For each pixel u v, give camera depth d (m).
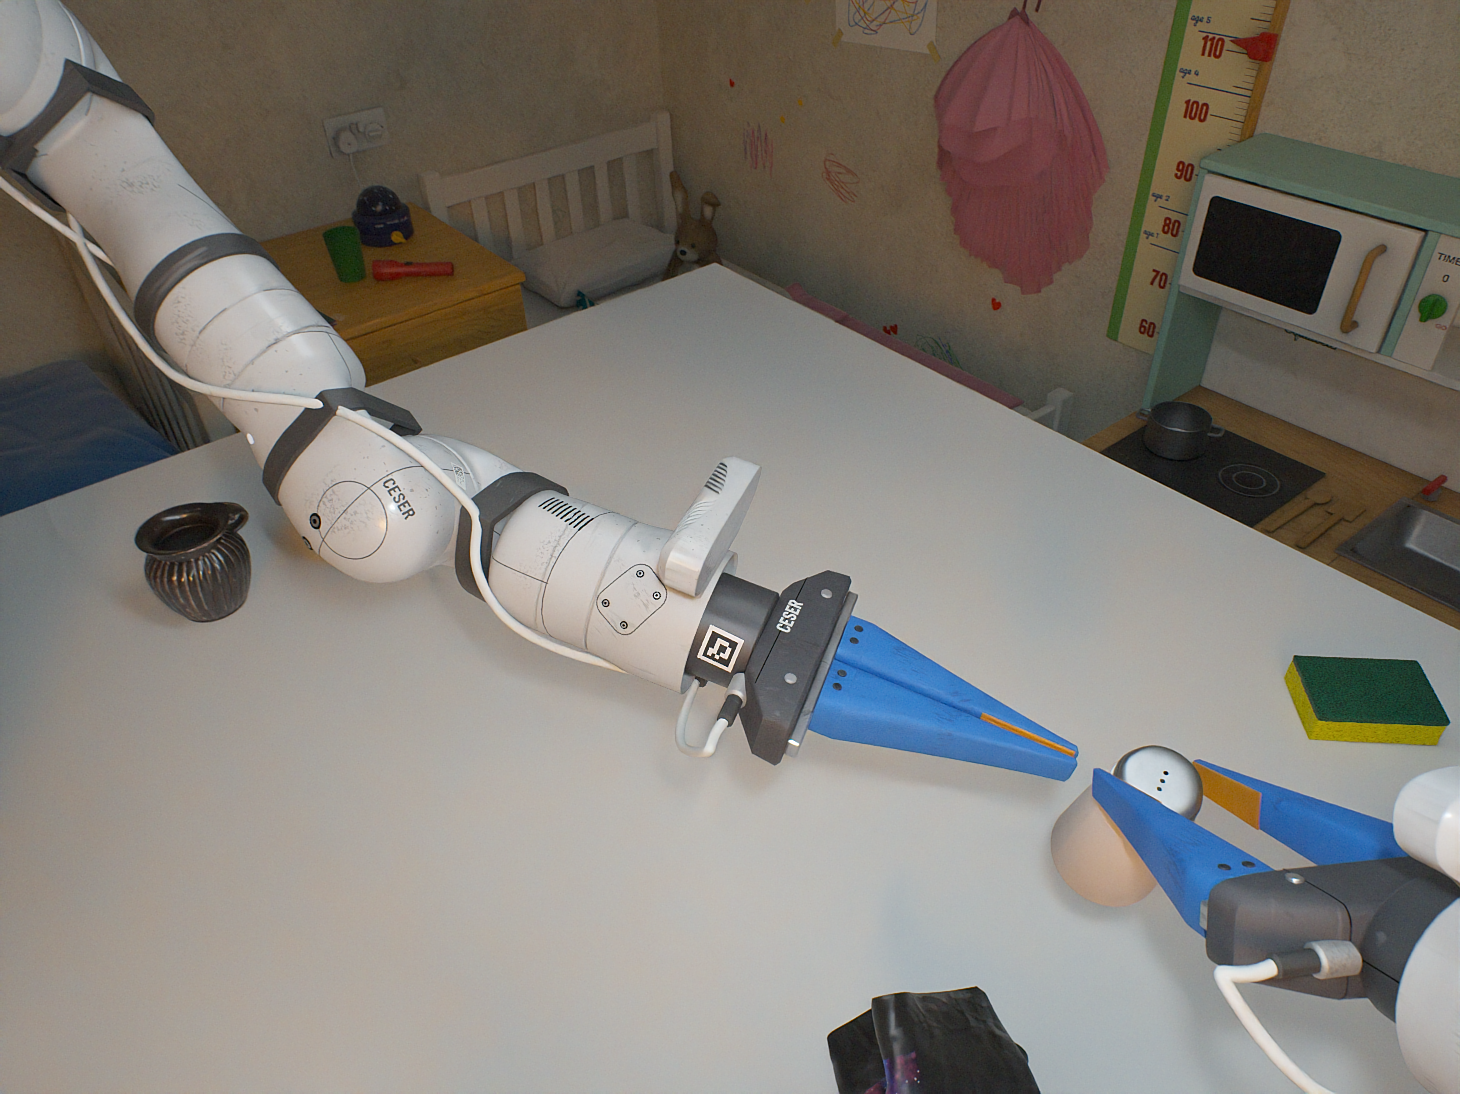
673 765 0.901
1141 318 2.066
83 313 2.358
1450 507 1.695
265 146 2.425
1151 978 0.741
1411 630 0.999
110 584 1.114
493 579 0.516
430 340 2.263
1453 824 0.291
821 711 0.493
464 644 1.025
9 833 0.870
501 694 0.972
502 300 2.326
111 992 0.760
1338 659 0.927
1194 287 1.743
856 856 0.825
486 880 0.819
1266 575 1.065
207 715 0.964
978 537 1.128
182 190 0.562
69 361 2.169
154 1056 0.722
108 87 0.562
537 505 0.521
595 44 2.805
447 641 1.029
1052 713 0.933
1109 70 1.921
